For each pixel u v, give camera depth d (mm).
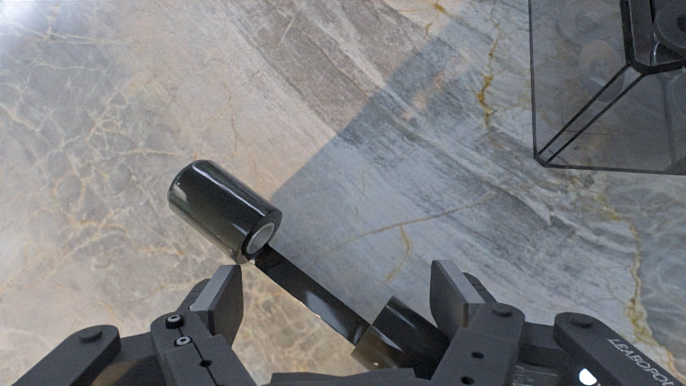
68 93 234
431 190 204
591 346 94
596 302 184
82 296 201
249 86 227
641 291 184
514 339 97
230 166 215
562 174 202
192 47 237
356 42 230
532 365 104
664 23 192
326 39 232
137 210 211
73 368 88
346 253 198
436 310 147
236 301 143
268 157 215
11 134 229
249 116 222
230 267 144
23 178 221
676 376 174
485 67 221
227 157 216
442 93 218
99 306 199
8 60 243
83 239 209
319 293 156
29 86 237
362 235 200
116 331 103
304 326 190
